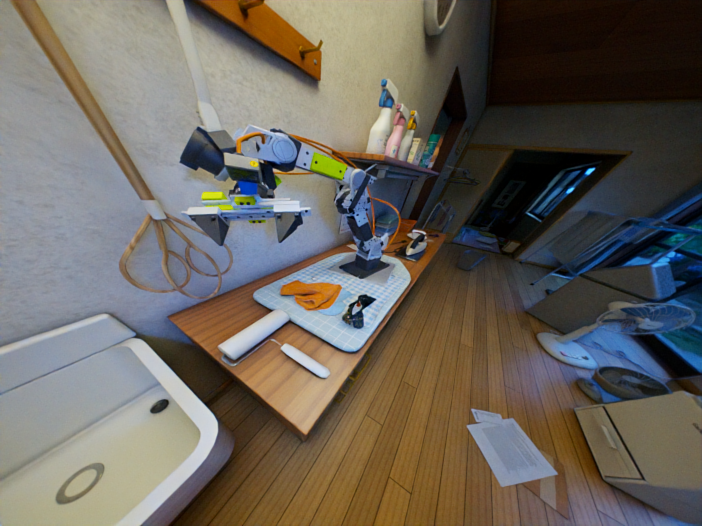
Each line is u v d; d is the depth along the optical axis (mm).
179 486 250
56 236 287
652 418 725
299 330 495
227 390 894
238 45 334
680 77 1417
